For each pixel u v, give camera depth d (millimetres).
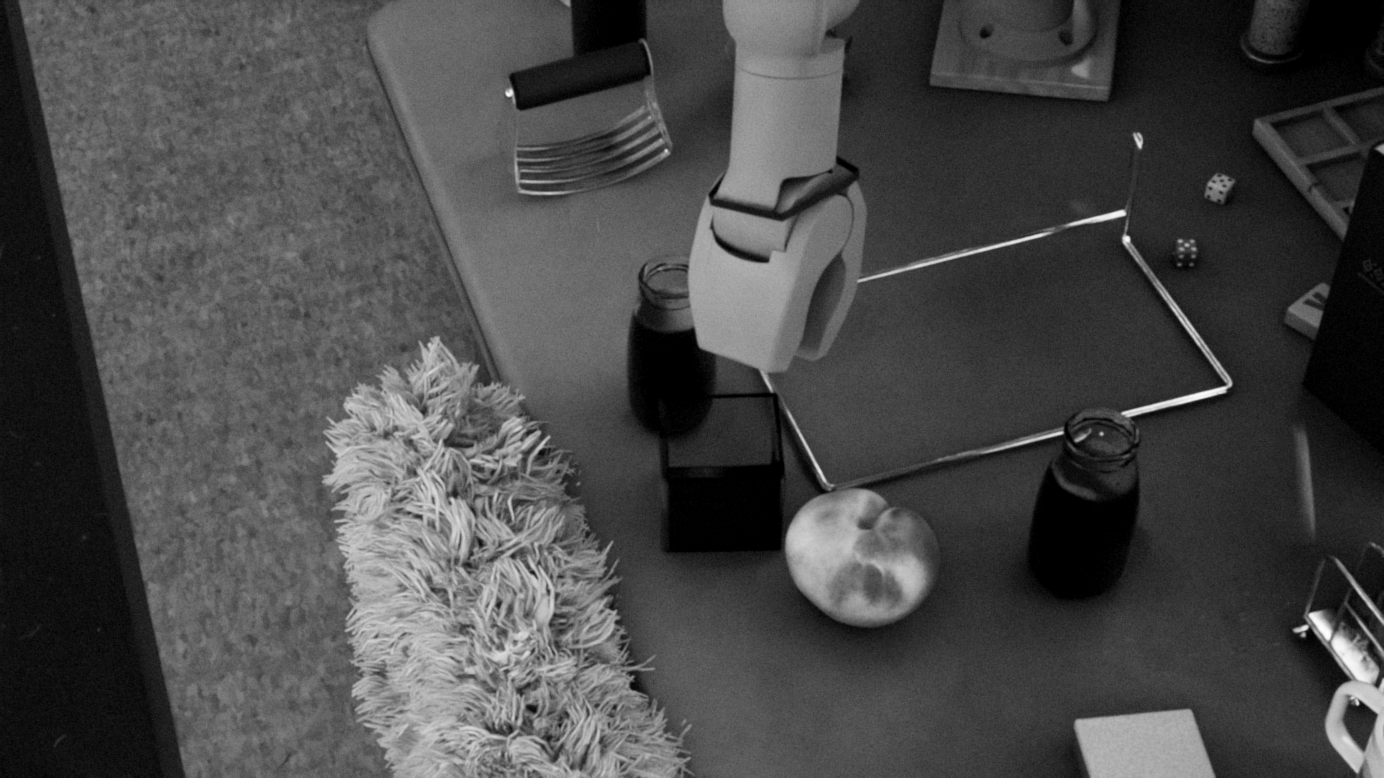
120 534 2628
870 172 1723
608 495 1562
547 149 1817
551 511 1479
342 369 2737
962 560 1462
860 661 1427
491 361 1708
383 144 3002
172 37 3258
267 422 2703
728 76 1831
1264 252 1585
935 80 1766
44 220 3033
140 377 2800
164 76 3200
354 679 2421
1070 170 1680
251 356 2784
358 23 3191
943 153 1720
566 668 1397
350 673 2428
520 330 1687
